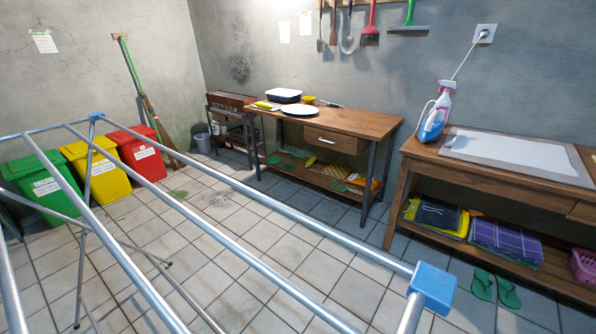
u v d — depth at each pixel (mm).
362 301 1317
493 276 1416
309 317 1254
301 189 2240
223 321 1252
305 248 1645
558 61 1123
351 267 1506
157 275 1503
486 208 1586
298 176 2035
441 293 299
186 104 2850
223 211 2009
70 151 1915
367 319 1236
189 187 2335
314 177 2010
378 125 1534
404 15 1414
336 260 1551
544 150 1130
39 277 1521
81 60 2023
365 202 1662
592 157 1075
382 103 1714
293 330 1203
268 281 1440
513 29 1168
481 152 1134
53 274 1536
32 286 1468
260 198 490
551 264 1219
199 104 2980
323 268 1504
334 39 1707
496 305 1278
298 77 2063
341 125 1558
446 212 1500
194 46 2725
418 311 286
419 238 1688
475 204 1618
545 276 1164
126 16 2171
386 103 1697
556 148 1142
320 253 1604
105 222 1944
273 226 1837
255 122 2676
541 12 1092
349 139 1501
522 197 1005
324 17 1707
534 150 1133
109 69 2187
